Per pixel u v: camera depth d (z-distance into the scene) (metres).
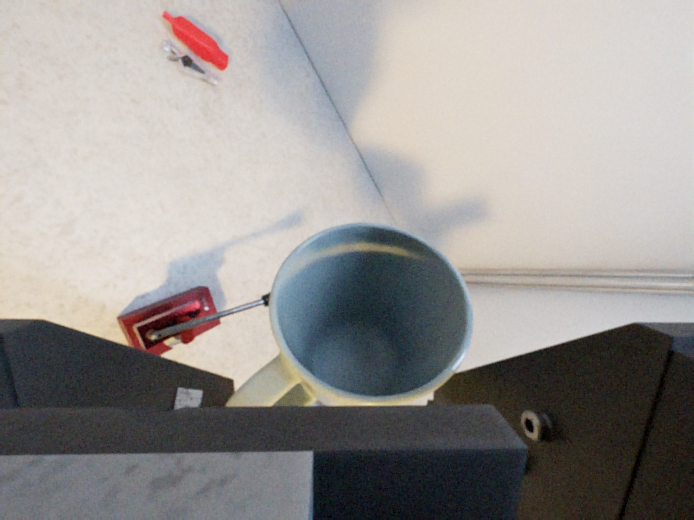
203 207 0.403
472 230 0.731
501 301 0.777
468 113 0.518
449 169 0.622
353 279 0.159
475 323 0.775
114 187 0.326
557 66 0.418
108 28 0.321
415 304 0.148
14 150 0.268
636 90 0.403
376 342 0.188
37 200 0.280
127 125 0.335
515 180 0.579
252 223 0.464
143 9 0.347
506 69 0.445
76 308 0.302
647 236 0.557
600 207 0.551
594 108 0.438
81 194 0.304
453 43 0.447
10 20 0.266
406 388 0.130
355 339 0.189
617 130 0.447
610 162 0.485
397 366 0.175
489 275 0.814
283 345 0.095
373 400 0.086
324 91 0.594
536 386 0.062
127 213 0.335
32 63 0.277
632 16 0.353
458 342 0.101
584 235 0.611
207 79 0.399
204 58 0.395
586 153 0.489
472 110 0.511
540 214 0.615
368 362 0.181
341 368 0.178
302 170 0.548
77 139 0.302
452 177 0.634
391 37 0.475
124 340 0.334
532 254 0.710
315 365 0.175
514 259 0.748
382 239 0.134
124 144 0.333
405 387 0.136
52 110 0.287
